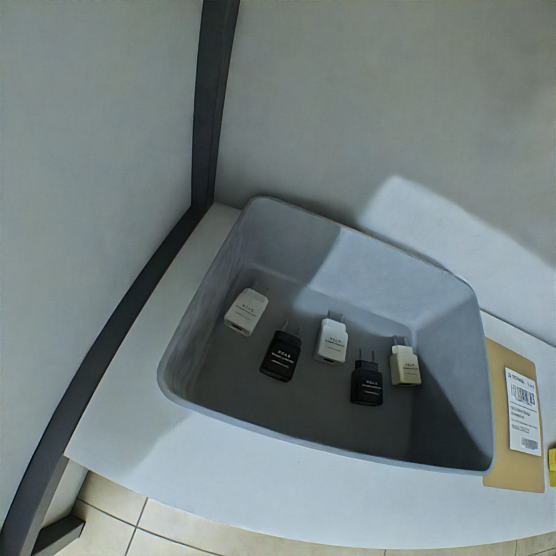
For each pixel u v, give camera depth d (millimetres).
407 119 273
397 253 291
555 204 267
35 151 118
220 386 274
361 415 287
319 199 412
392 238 427
